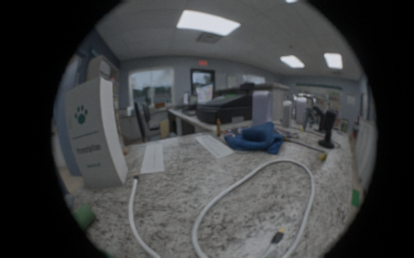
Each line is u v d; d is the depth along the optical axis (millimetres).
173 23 1370
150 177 231
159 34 1652
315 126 671
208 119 825
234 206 160
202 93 1661
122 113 2459
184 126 1885
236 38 2200
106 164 161
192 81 3787
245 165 279
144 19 953
